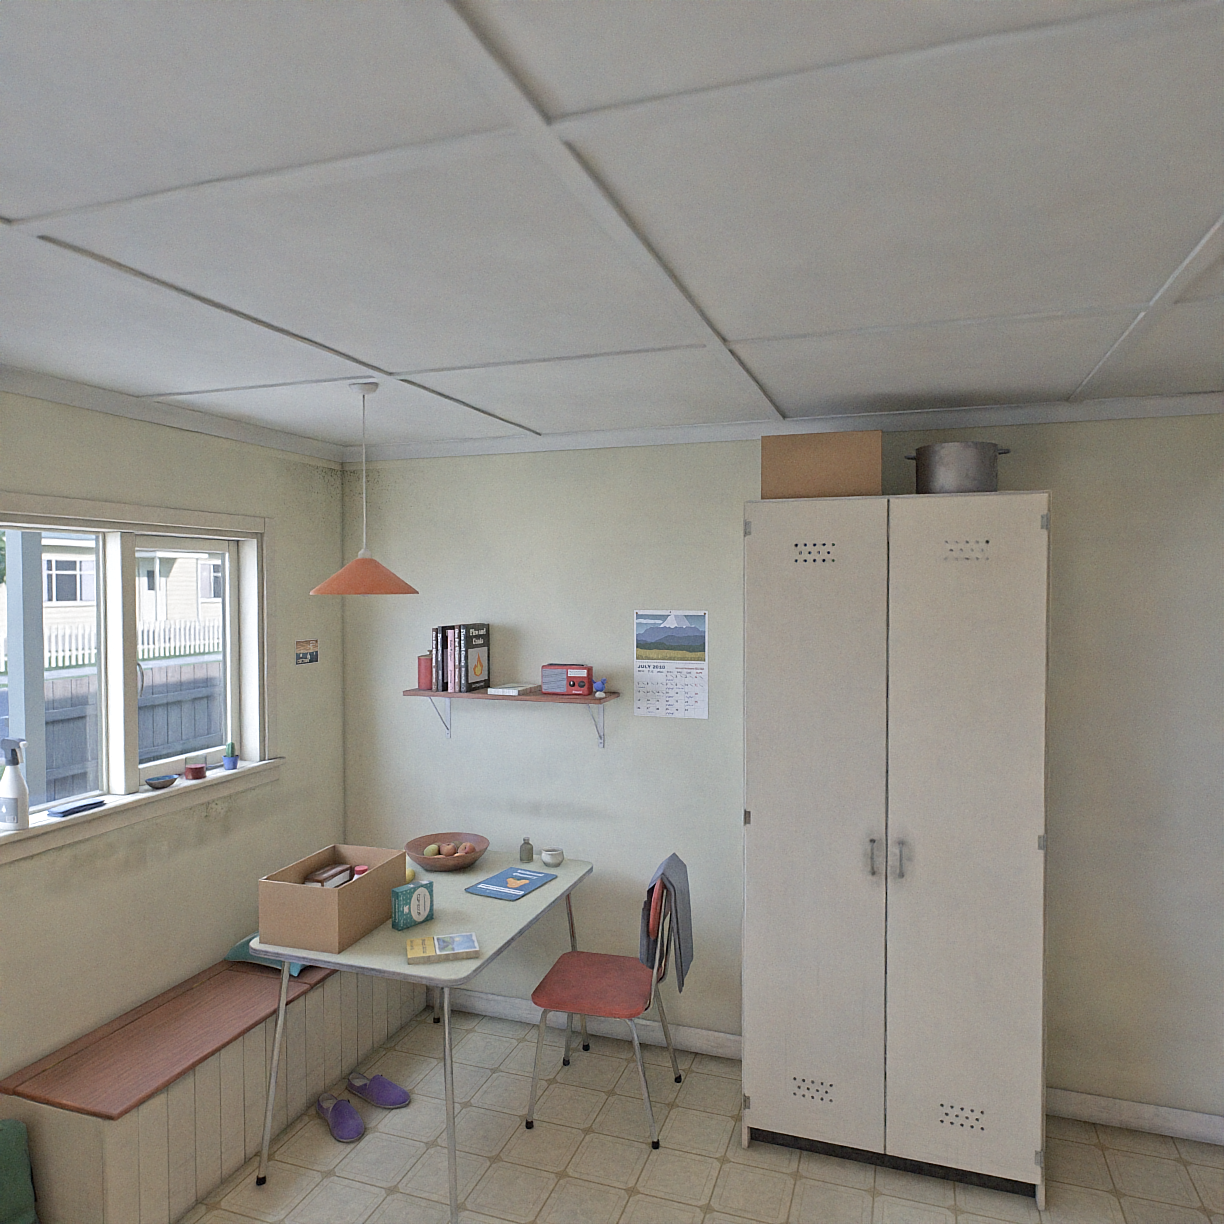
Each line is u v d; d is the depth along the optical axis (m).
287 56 1.004
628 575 3.481
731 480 3.338
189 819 3.097
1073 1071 3.001
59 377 2.553
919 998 2.633
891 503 2.626
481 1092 3.155
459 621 3.732
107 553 2.877
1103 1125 2.955
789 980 2.759
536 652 3.619
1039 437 2.989
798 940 2.746
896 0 0.909
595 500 3.519
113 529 2.798
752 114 1.130
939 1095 2.620
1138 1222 2.507
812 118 1.140
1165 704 2.886
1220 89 1.075
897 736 2.636
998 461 3.033
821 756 2.710
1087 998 2.982
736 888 3.368
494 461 3.661
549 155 1.216
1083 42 0.966
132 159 1.246
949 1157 2.615
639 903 3.498
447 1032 2.498
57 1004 2.623
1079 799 2.975
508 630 3.658
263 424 3.308
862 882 2.679
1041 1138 2.535
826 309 1.934
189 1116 2.554
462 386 2.680
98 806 2.725
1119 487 2.915
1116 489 2.918
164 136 1.182
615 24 0.947
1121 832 2.936
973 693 2.564
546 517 3.590
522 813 3.657
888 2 0.913
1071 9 0.924
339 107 1.111
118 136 1.182
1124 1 0.912
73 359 2.349
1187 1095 2.891
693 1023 3.437
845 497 2.687
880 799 2.656
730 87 1.064
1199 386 2.701
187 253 1.600
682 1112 3.033
